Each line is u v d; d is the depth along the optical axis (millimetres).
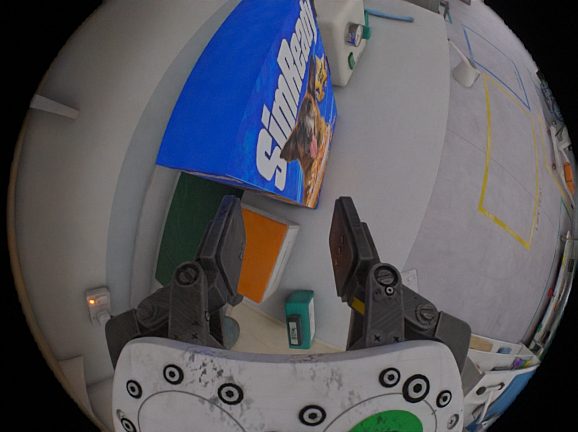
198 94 118
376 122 377
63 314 195
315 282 403
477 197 1006
